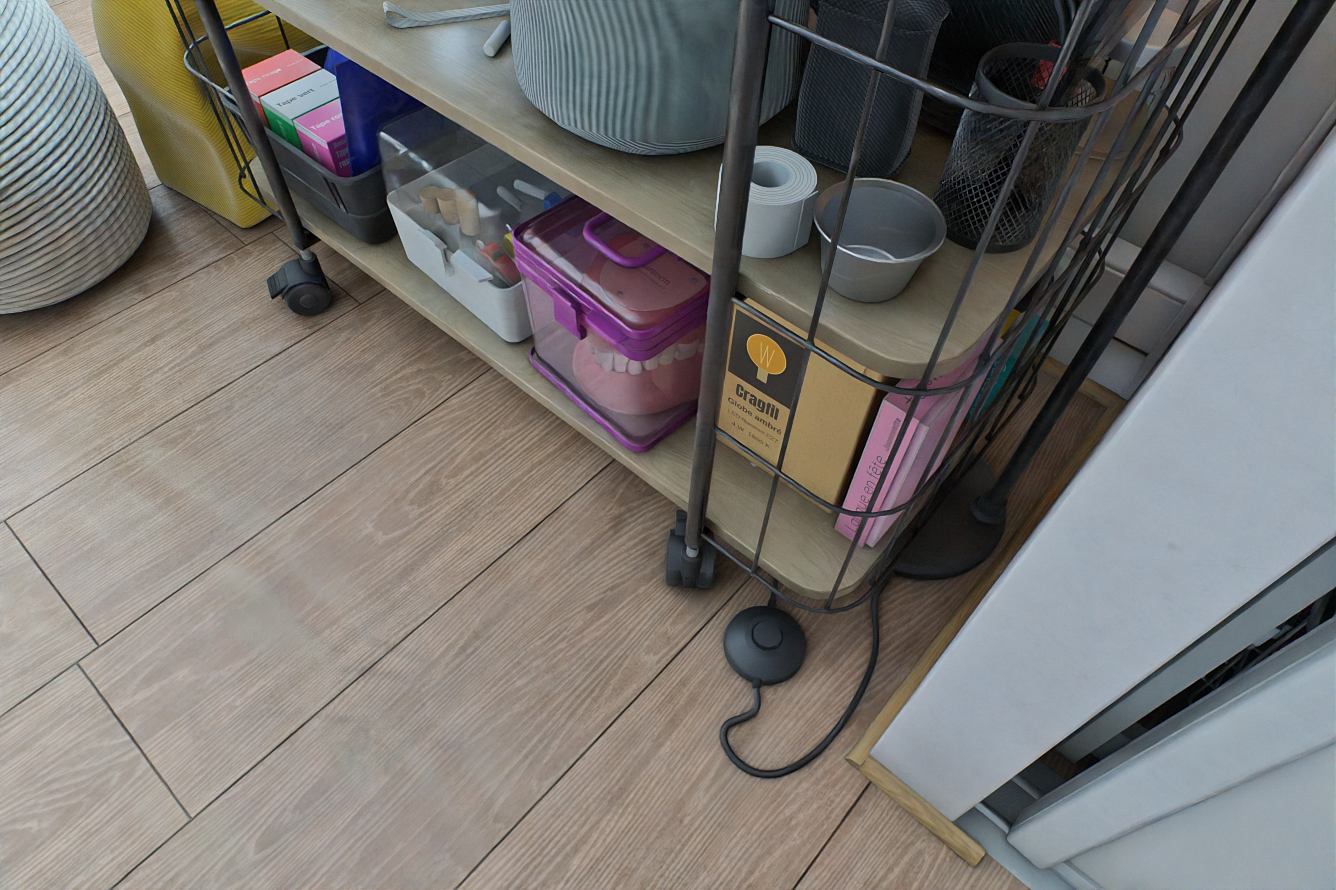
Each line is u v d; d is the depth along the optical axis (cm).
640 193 52.4
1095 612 41.0
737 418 70.6
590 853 65.3
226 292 101.1
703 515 67.7
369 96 75.2
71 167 91.0
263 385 92.6
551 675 73.8
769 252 48.8
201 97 95.3
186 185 109.9
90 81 96.0
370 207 84.5
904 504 55.0
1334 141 29.6
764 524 61.8
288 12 65.3
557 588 78.9
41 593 77.0
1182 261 85.2
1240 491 31.7
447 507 83.9
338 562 79.8
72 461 85.8
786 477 56.0
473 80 59.6
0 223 85.8
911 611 78.5
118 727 70.0
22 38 86.5
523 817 67.1
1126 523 36.3
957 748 58.5
